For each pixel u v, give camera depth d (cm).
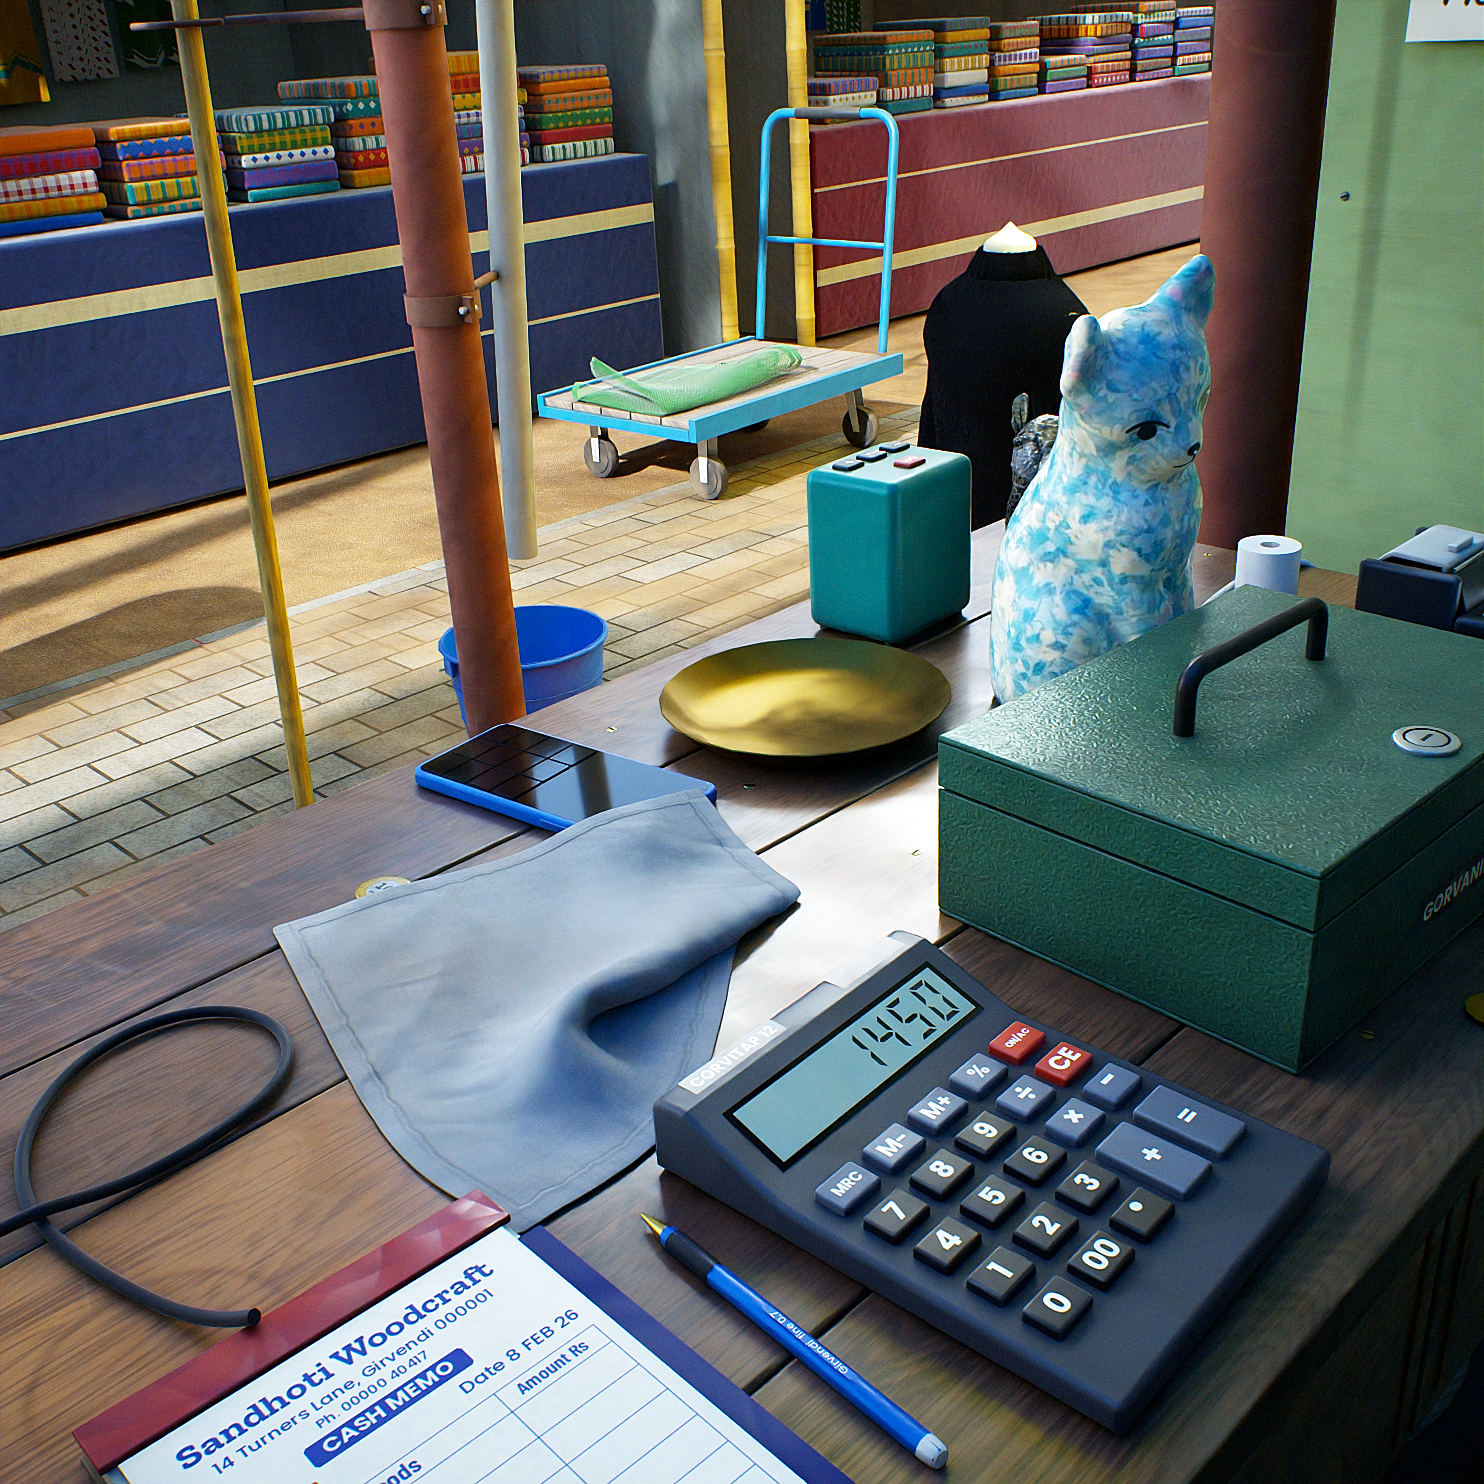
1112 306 653.8
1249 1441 47.4
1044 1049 60.2
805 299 582.7
